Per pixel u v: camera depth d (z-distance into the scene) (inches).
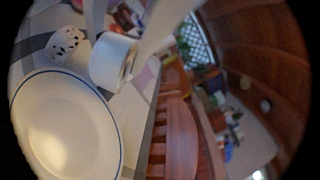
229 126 47.47
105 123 4.89
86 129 3.55
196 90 64.81
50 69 2.12
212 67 75.22
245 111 50.02
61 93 2.80
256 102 40.49
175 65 51.50
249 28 23.90
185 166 6.52
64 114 2.63
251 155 22.35
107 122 5.04
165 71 36.55
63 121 2.42
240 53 43.03
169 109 15.75
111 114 5.54
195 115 45.32
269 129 21.80
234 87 70.11
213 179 14.52
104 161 3.28
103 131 4.50
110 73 3.11
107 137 4.49
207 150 26.03
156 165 7.41
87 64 5.53
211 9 42.67
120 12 11.97
